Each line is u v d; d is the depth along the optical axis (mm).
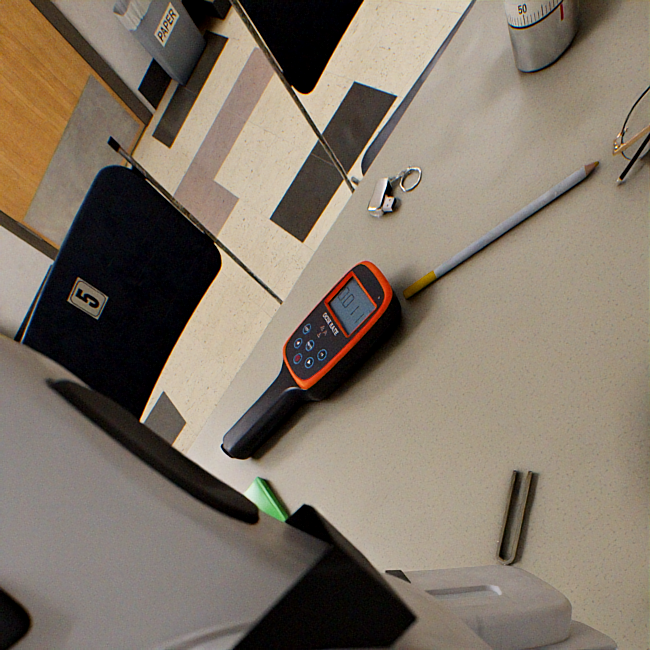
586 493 324
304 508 81
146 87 2324
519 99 398
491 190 400
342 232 488
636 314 324
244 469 515
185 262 843
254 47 1998
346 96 1642
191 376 1891
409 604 65
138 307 849
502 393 368
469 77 430
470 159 416
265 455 500
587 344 339
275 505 468
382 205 452
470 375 385
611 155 349
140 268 814
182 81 2247
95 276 786
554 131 377
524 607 137
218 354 1817
